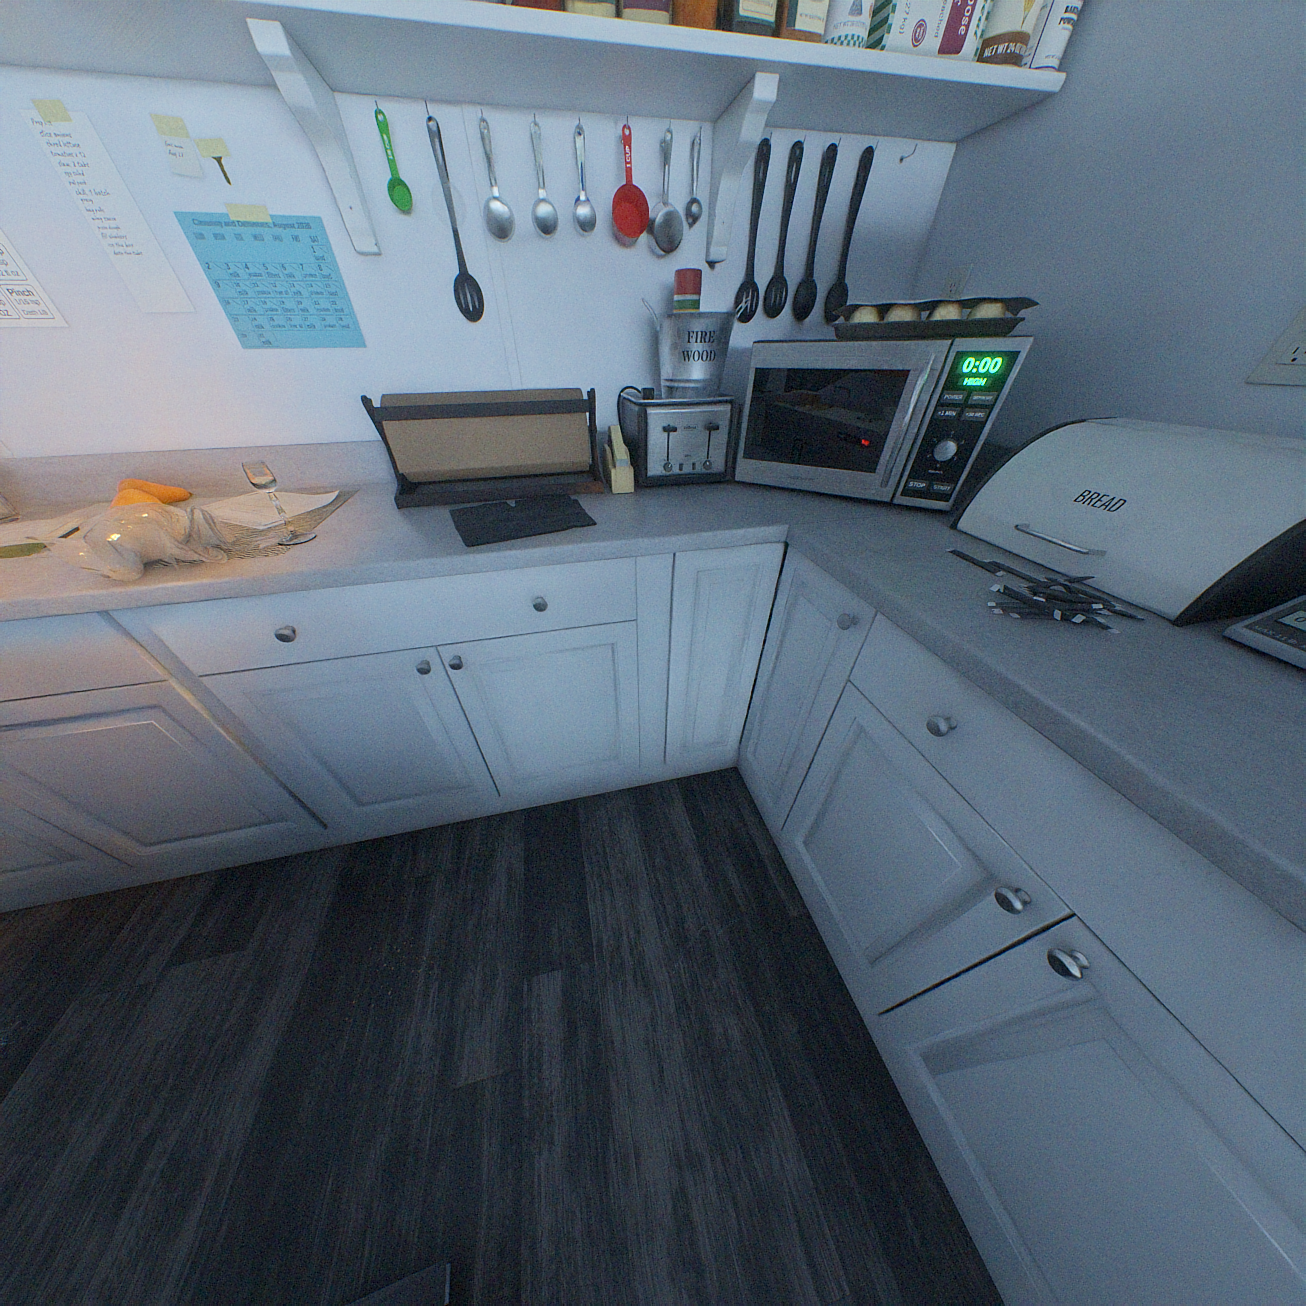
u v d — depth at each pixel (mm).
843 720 787
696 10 640
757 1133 781
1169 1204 398
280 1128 793
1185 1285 396
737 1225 700
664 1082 837
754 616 998
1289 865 286
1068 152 785
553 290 982
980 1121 608
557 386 1104
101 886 1126
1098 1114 449
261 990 964
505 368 1055
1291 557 475
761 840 1242
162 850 1062
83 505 991
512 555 744
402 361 1003
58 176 740
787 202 965
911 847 662
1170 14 646
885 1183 733
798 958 1003
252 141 762
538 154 827
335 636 792
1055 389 859
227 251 835
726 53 666
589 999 944
